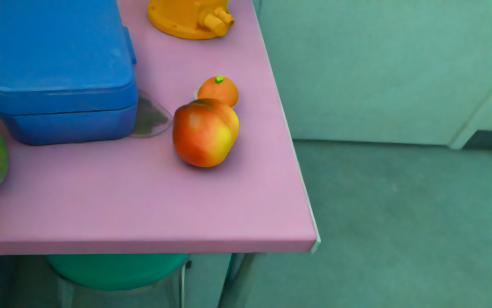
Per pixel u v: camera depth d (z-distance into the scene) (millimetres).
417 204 1505
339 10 1204
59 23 410
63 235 352
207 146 380
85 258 669
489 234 1466
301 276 1245
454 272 1340
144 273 679
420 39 1309
